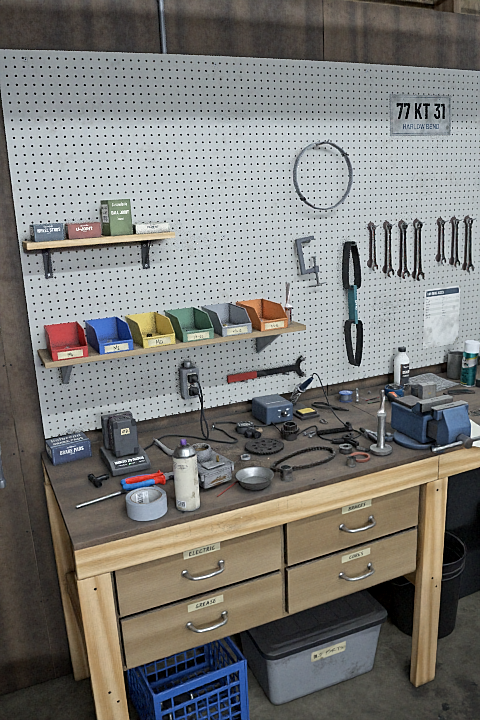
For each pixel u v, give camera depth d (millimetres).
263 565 1828
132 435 1937
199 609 1769
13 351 2004
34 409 2074
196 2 1990
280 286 2325
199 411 2331
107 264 2042
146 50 1962
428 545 2073
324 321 2440
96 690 1666
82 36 1875
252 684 2284
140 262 2086
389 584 2830
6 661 2235
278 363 2396
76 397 2099
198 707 2188
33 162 1901
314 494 1821
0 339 1979
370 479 1898
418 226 2525
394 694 2201
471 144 2544
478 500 2843
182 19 1985
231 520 1721
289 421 2147
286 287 2138
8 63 1786
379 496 1956
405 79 2346
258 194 2205
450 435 1862
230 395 2341
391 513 1995
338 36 2221
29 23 1806
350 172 2290
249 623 1857
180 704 1951
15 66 1818
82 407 2115
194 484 1667
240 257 2231
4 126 1844
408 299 2587
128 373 2156
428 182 2497
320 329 2440
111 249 2036
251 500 1731
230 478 1814
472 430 2127
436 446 1976
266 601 1864
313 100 2210
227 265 2218
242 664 2027
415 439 2010
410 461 1947
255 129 2146
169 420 2289
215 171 2121
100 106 1920
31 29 1812
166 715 2097
